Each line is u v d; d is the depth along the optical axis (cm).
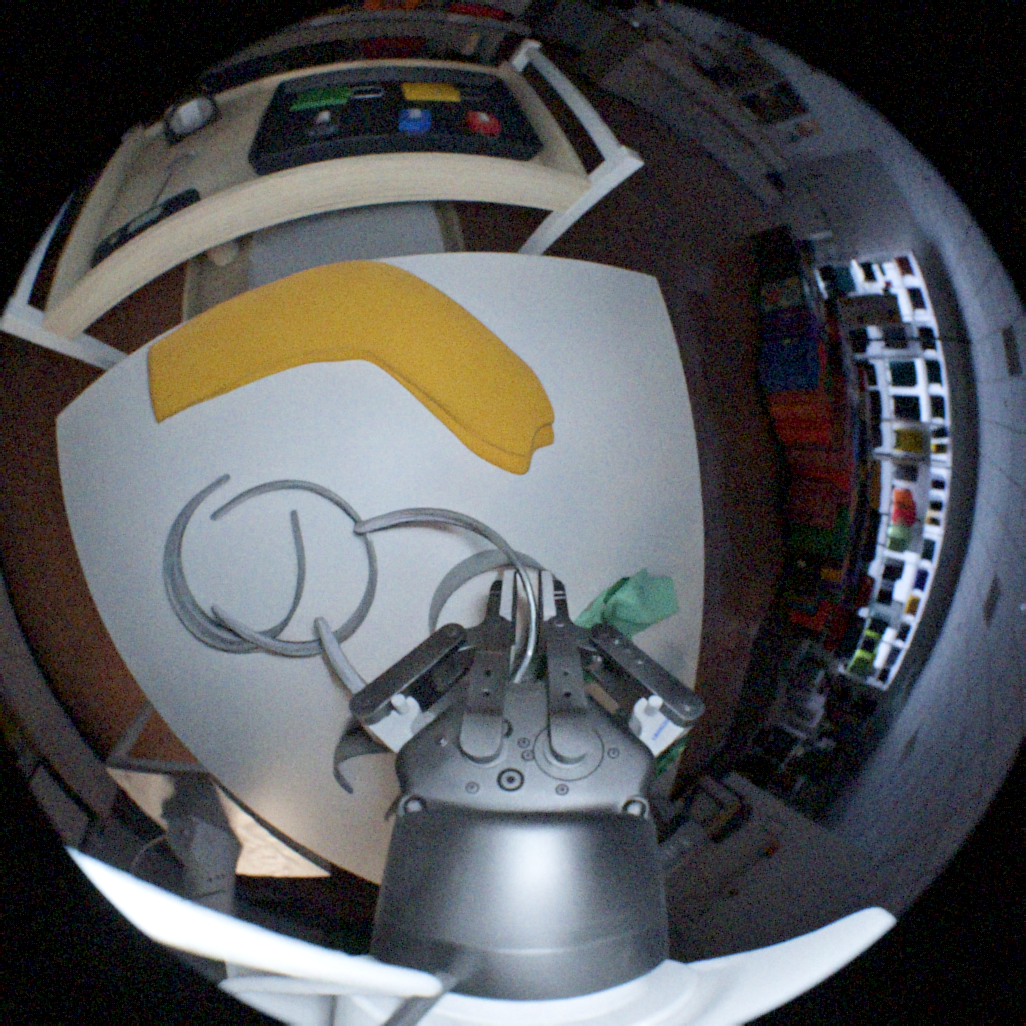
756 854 143.7
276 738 22.7
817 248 258.2
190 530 17.8
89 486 10.7
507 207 88.6
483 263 24.5
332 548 23.9
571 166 16.9
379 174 12.1
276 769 22.7
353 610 25.3
